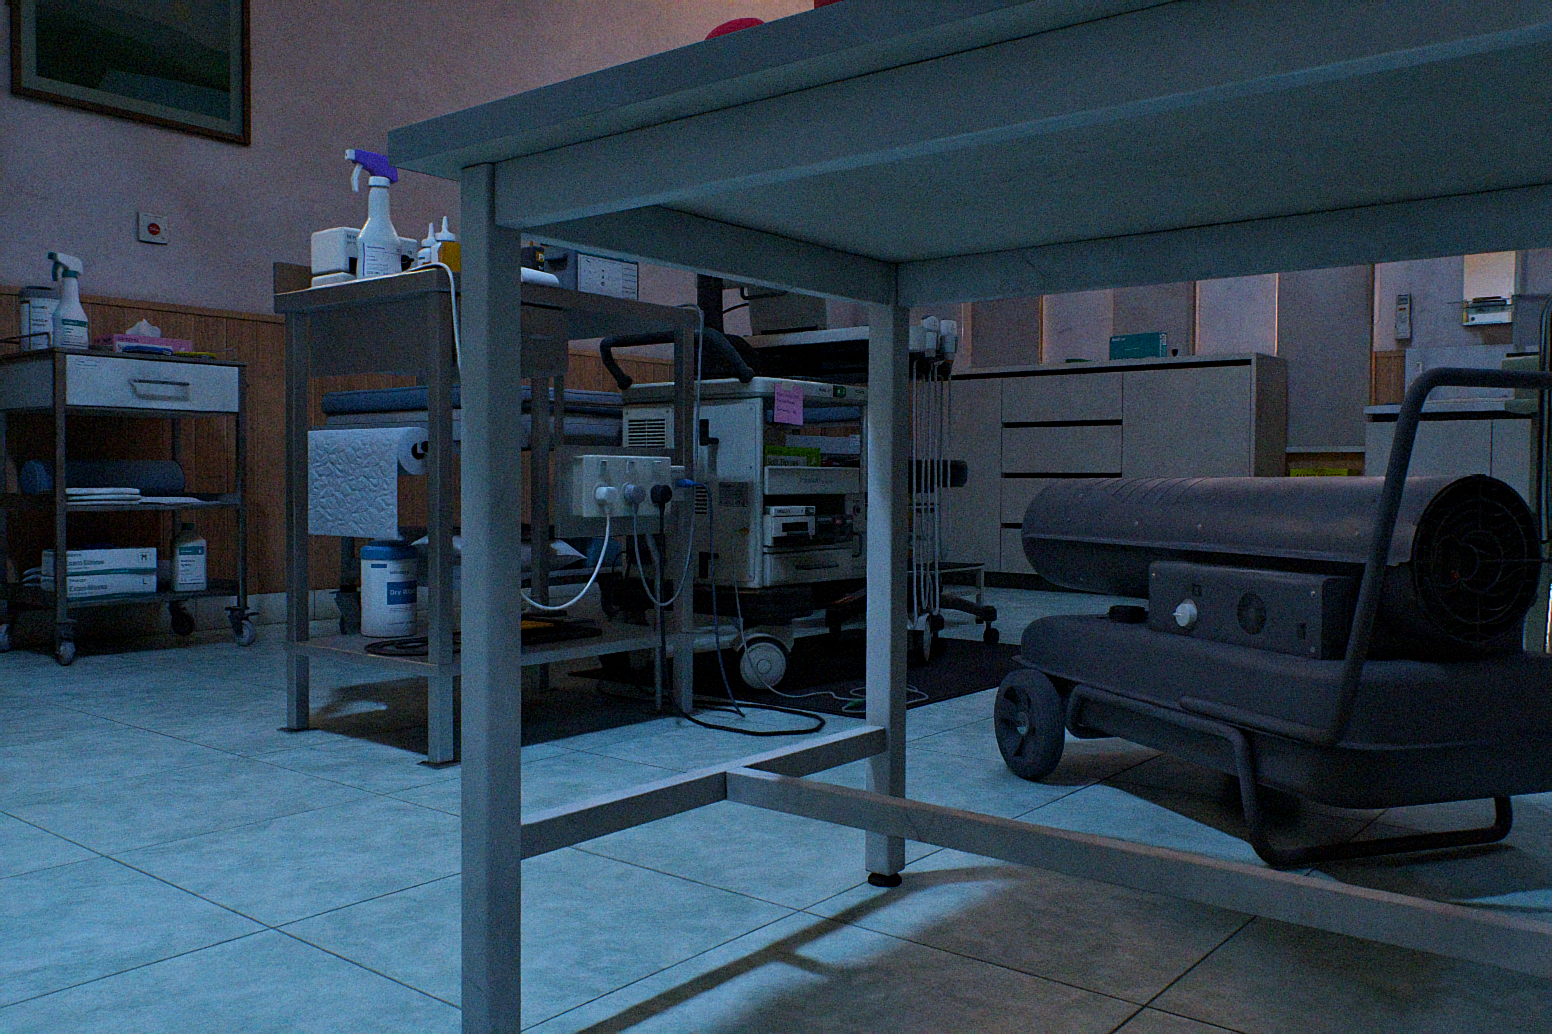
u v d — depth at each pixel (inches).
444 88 179.91
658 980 47.41
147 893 56.94
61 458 124.48
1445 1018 44.44
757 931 52.59
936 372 124.20
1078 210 46.16
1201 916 54.72
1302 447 203.18
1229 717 62.70
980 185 42.32
